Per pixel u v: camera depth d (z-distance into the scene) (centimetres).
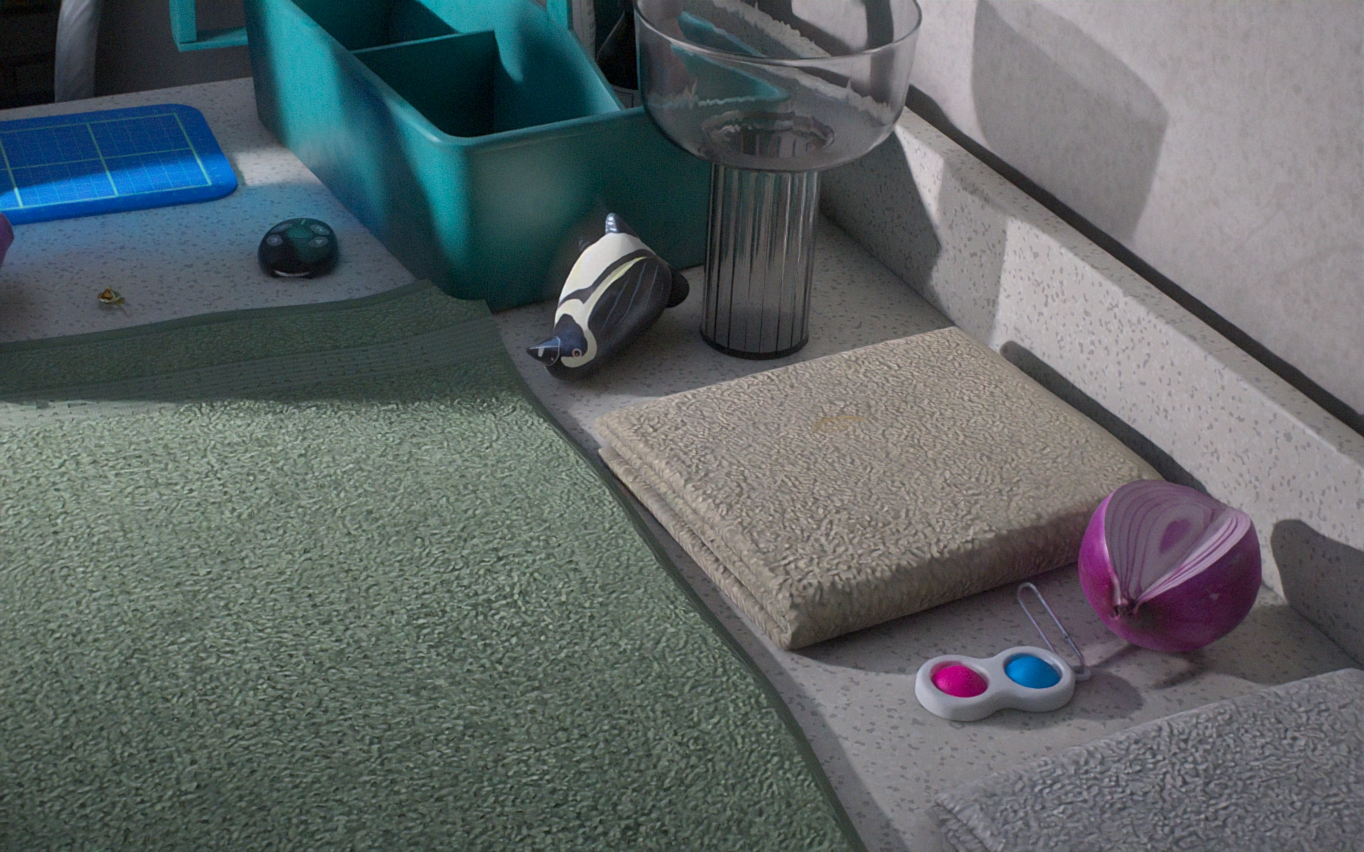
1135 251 101.9
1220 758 78.7
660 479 94.1
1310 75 89.1
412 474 96.2
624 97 113.2
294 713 82.1
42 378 101.8
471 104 119.9
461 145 103.4
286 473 96.0
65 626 86.0
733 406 98.5
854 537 89.7
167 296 110.1
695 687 84.3
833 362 102.2
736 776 80.0
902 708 84.6
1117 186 102.2
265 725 81.4
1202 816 75.9
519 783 79.3
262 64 124.8
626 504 94.9
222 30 151.2
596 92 109.8
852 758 81.9
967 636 88.7
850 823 77.8
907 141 111.9
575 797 78.8
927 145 110.5
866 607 87.3
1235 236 95.2
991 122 110.6
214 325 106.6
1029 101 107.3
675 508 94.0
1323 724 80.9
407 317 107.9
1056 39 104.3
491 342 106.4
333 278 112.5
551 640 86.6
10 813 76.7
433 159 105.7
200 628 86.3
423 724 81.9
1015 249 104.8
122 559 90.0
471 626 87.2
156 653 84.8
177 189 119.9
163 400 100.8
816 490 92.5
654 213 111.8
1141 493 88.1
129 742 80.2
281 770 79.3
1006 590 91.6
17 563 89.4
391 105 107.4
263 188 121.1
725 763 80.6
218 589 88.5
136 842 75.8
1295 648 89.0
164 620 86.6
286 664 84.6
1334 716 81.4
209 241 115.4
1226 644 89.1
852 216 118.5
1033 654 86.7
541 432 99.6
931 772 81.4
